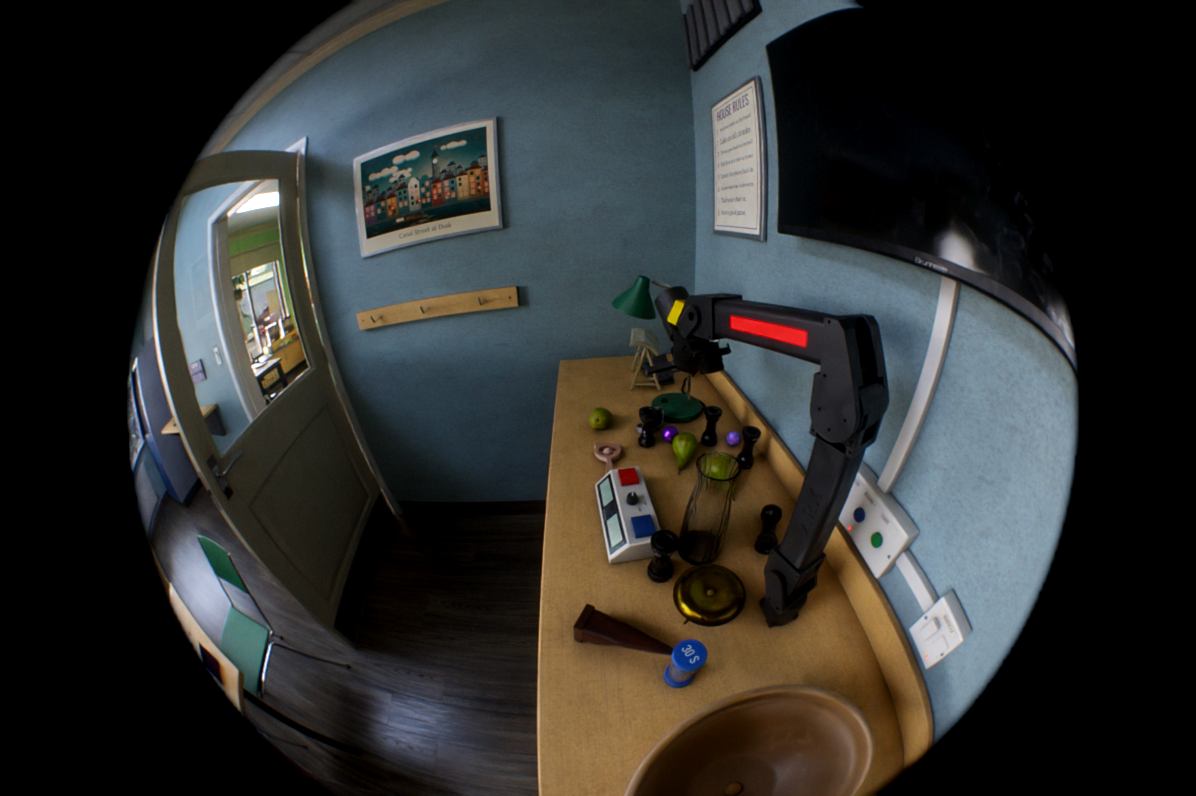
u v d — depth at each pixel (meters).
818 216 0.413
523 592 1.391
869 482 0.409
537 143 0.966
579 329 1.342
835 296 0.497
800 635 0.394
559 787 0.224
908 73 0.096
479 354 1.358
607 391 1.118
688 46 0.688
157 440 0.901
